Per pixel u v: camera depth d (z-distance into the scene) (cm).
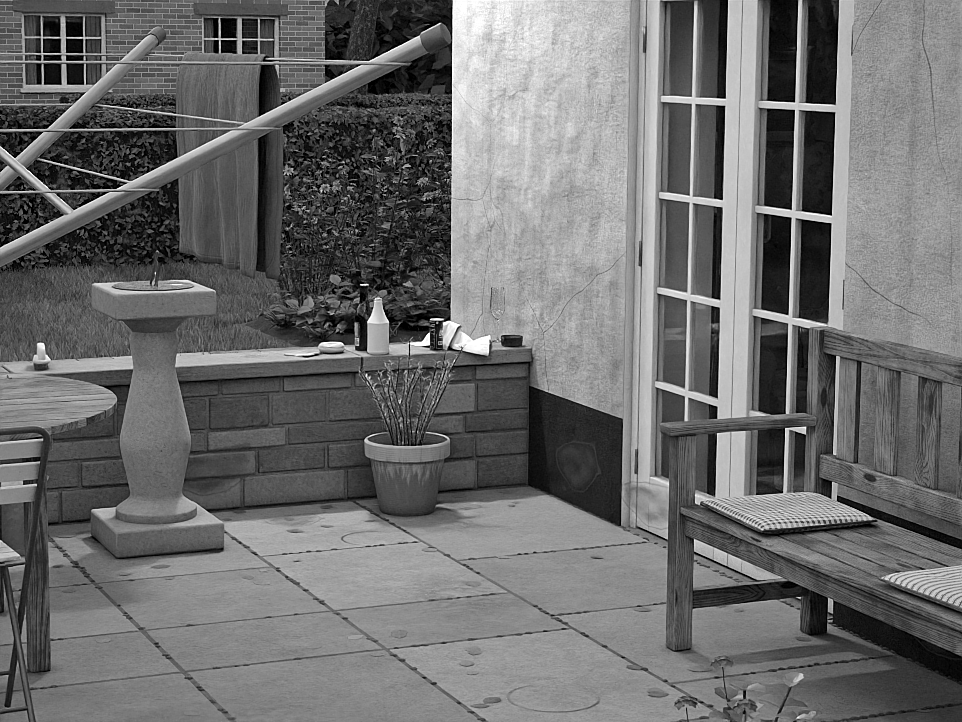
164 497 729.4
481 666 596.6
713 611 656.6
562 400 809.7
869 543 563.4
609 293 769.1
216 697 566.3
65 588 677.3
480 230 873.4
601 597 672.1
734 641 623.8
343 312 1143.4
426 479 781.6
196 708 557.0
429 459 777.5
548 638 625.2
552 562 716.8
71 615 645.7
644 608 658.8
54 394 613.1
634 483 766.2
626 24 746.3
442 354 815.7
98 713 552.2
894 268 604.4
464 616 648.4
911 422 600.7
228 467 790.1
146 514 724.6
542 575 699.2
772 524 571.4
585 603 664.7
